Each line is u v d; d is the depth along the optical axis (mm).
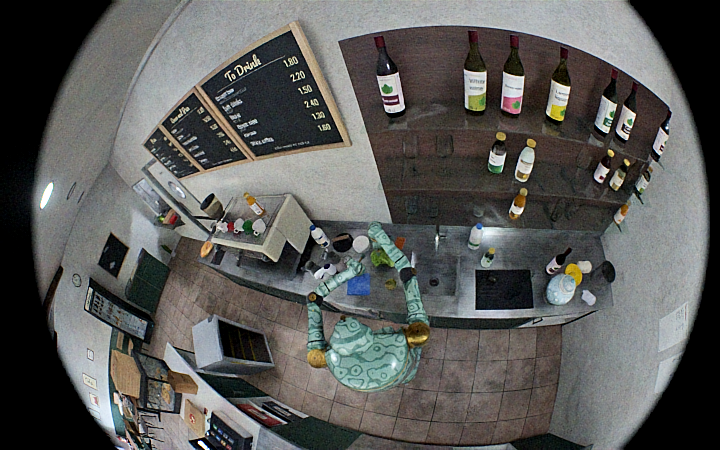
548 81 506
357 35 603
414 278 1014
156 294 2940
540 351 1415
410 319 873
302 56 642
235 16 495
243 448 692
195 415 869
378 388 693
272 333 2247
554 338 1424
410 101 791
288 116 936
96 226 1646
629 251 673
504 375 1420
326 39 627
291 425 1139
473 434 1131
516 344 1562
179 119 946
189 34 507
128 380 529
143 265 2698
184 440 1070
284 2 475
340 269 1562
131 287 2289
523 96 610
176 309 2776
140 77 638
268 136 1076
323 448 903
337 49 663
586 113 511
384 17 525
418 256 1568
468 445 1062
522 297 1095
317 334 917
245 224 1339
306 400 1692
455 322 1518
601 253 1000
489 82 622
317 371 1889
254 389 1671
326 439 1066
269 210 1428
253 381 1879
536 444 638
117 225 2249
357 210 1570
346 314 2230
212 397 1042
